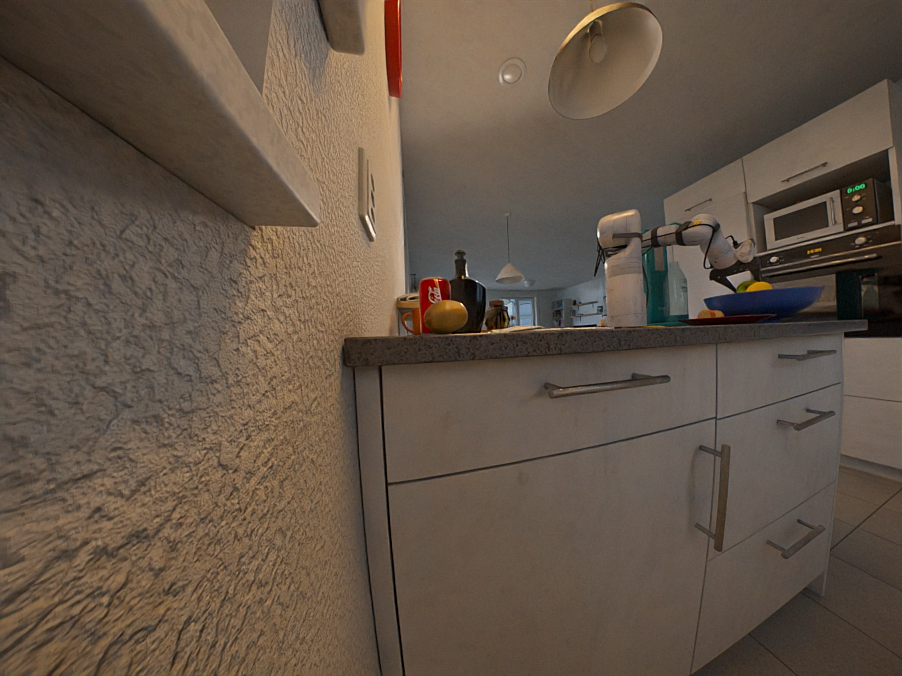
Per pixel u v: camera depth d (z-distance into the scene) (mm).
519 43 1044
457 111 1418
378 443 256
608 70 774
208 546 64
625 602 345
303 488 129
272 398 106
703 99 1287
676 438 369
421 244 3600
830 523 547
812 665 429
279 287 116
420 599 265
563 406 314
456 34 1001
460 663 276
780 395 455
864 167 1025
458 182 2142
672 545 370
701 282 1763
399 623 259
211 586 62
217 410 74
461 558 278
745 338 358
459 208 2601
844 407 1068
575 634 321
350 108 252
